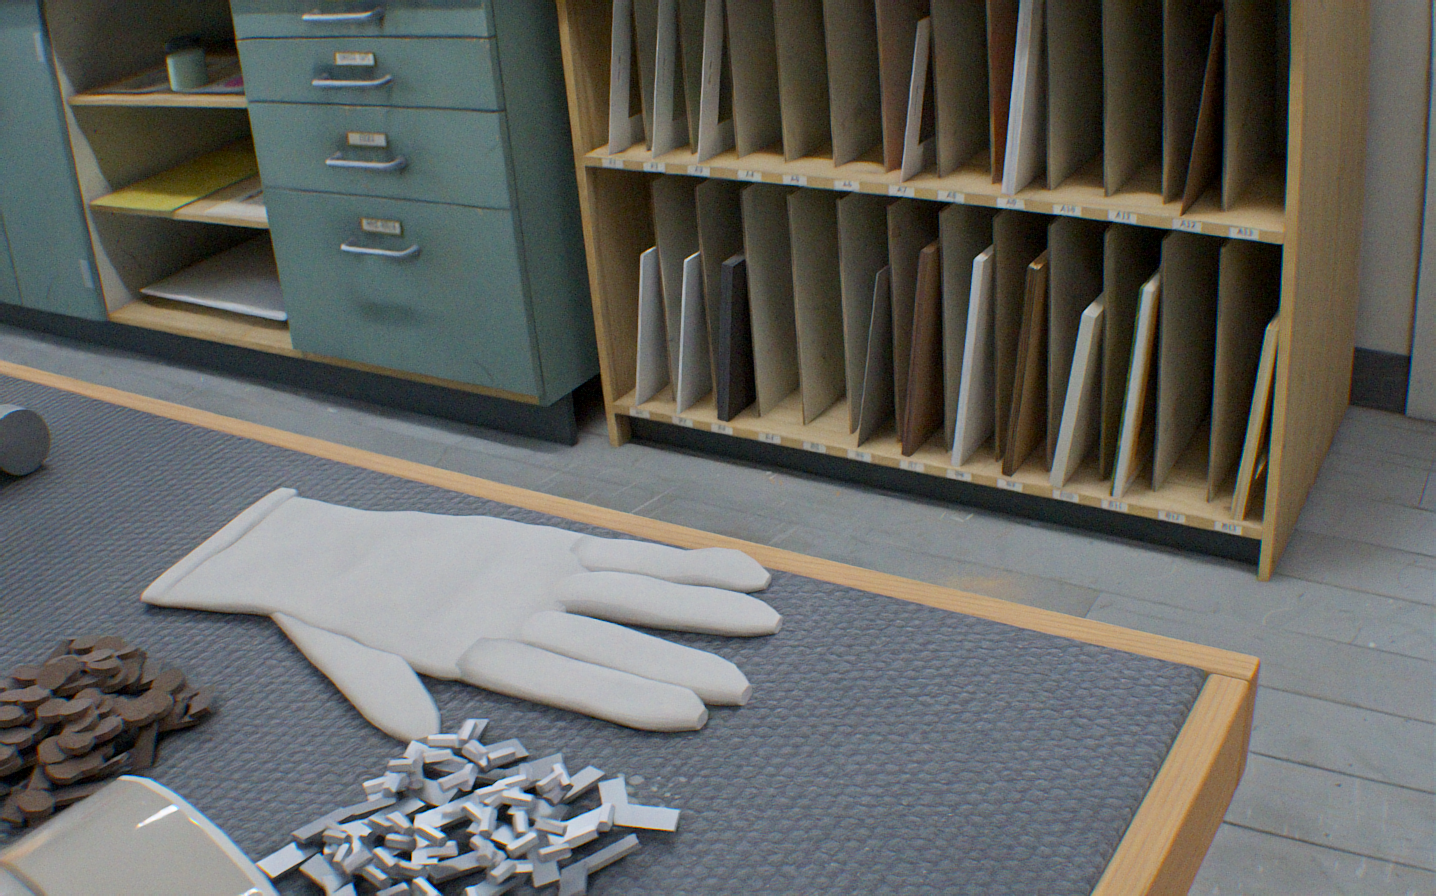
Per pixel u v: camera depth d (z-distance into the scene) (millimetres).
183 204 2976
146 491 625
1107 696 446
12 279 3366
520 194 2440
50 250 3220
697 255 2447
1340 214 2175
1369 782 1692
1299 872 1575
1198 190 2000
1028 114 2036
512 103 2380
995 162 2110
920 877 385
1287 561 2148
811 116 2328
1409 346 2476
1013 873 382
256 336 2993
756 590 515
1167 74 1915
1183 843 402
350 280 2708
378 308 2699
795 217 2340
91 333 3388
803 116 2307
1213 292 2314
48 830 284
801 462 2520
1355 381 2555
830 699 458
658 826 404
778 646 486
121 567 567
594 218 2491
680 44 2436
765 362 2511
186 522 596
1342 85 2055
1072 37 2064
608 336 2585
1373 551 2145
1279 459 2015
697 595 503
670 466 2589
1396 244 2414
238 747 458
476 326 2585
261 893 274
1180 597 2095
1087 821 397
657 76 2303
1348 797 1675
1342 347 2387
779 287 2508
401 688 468
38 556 580
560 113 2488
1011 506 2336
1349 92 2121
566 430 2677
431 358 2679
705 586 513
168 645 514
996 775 419
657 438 2667
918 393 2311
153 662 494
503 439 2739
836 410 2531
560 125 2494
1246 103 1980
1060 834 394
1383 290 2462
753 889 387
